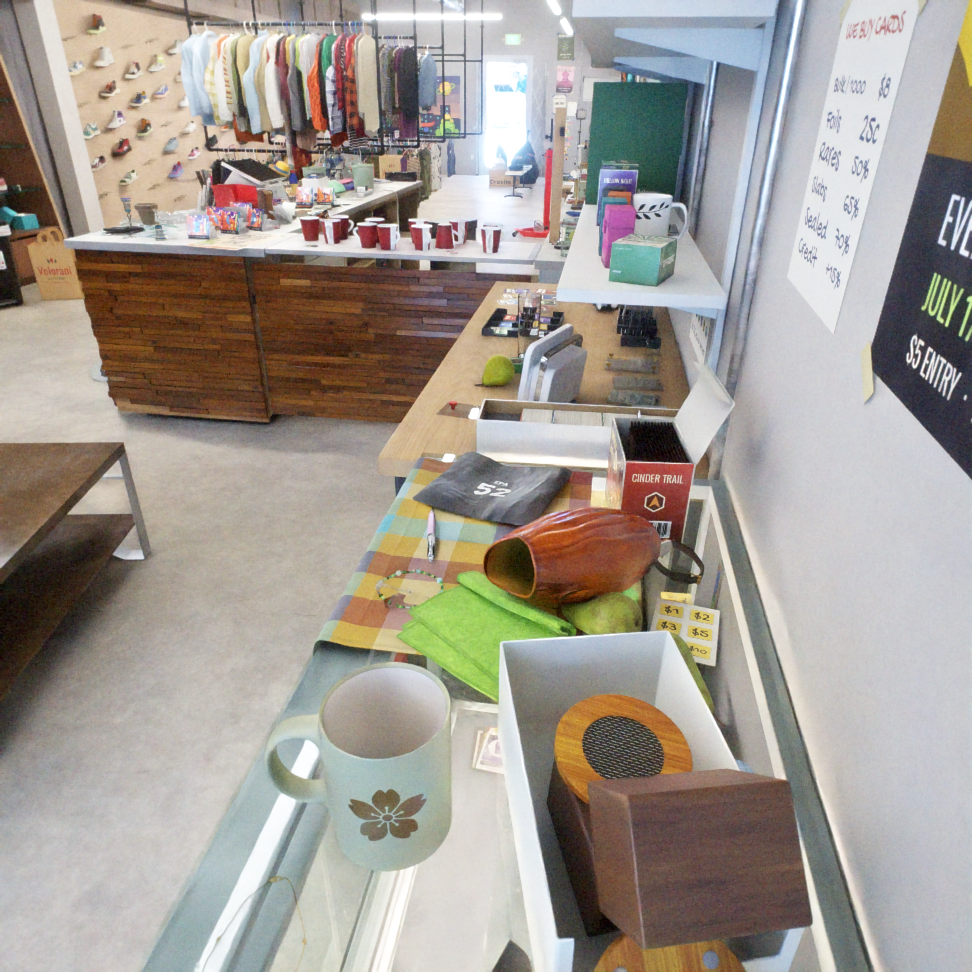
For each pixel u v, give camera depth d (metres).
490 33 15.360
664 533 0.932
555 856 0.545
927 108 0.517
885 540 0.527
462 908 1.066
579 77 15.493
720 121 1.507
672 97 1.932
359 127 6.966
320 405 3.447
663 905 0.379
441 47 9.196
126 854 1.562
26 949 1.384
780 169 0.945
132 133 9.047
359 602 0.824
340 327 3.240
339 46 6.536
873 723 0.521
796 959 0.582
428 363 3.263
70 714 1.915
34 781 1.725
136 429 3.577
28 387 4.076
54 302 5.786
